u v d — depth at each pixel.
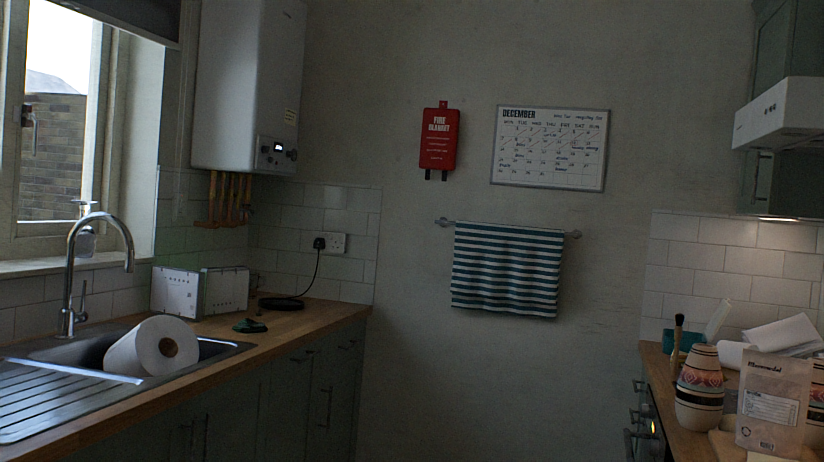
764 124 1.732
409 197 2.943
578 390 2.785
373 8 2.964
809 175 2.085
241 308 2.587
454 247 2.816
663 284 2.685
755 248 2.600
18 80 2.013
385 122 2.962
